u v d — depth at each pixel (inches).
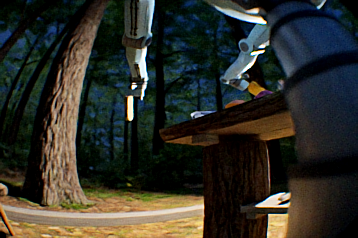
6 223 19.47
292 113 6.86
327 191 3.83
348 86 4.20
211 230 28.20
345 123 4.17
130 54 30.76
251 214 24.99
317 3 9.34
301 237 3.89
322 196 3.93
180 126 34.83
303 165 5.04
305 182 4.84
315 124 5.23
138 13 21.48
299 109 6.14
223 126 28.52
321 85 5.03
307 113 5.66
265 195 29.20
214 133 32.49
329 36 5.08
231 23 248.19
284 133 34.57
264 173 30.76
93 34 100.44
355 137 3.79
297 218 4.60
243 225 25.65
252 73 214.03
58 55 84.78
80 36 91.84
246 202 27.47
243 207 24.69
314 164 4.55
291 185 5.83
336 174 3.71
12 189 70.36
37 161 64.37
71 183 69.19
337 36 4.90
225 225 26.54
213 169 32.61
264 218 27.48
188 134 34.27
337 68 4.52
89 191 121.03
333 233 2.86
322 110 4.98
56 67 81.92
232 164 30.41
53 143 69.59
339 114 4.39
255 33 27.65
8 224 19.74
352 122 3.96
